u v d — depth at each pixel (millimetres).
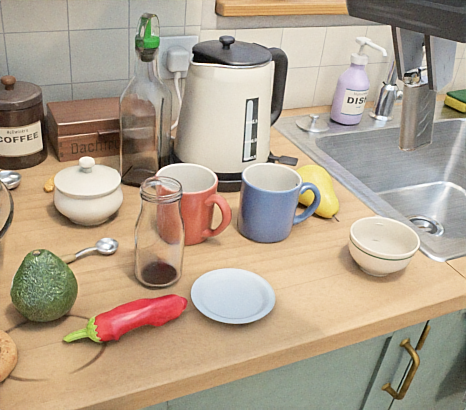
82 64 975
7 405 533
